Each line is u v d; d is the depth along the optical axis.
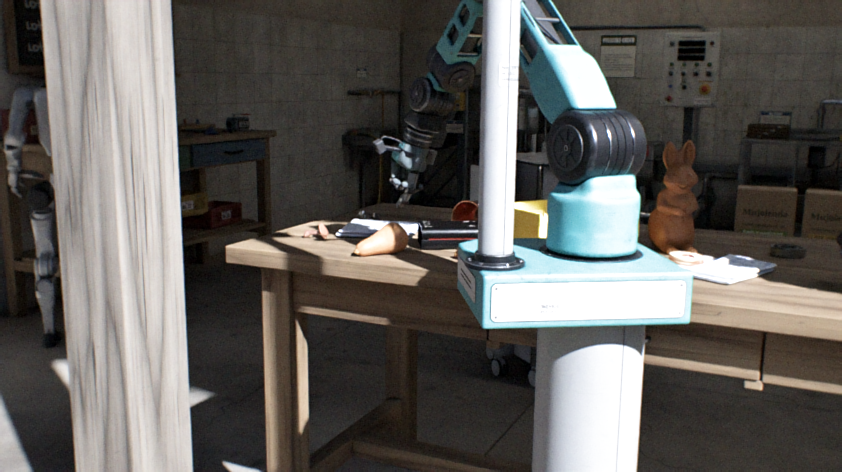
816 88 6.166
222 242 5.496
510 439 2.710
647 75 6.666
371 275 1.695
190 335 3.756
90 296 1.709
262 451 2.602
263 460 2.541
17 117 3.333
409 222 2.108
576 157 1.240
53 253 3.568
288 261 1.777
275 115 5.903
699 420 2.881
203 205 4.541
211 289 4.571
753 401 3.059
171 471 1.846
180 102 5.014
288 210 6.159
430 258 1.740
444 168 7.565
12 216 3.911
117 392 1.723
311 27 6.214
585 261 1.241
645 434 2.762
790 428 2.824
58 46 1.629
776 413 2.951
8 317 3.999
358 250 1.739
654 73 6.640
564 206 1.257
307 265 1.758
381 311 1.763
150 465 1.783
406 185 1.680
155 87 1.694
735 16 6.317
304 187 6.326
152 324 1.749
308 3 6.154
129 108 1.635
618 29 6.701
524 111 6.361
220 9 5.266
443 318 1.702
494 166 1.166
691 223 1.830
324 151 6.537
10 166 3.464
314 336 3.763
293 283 1.848
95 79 1.602
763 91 6.323
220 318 4.025
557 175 1.284
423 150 1.679
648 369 3.385
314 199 6.469
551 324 1.174
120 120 1.617
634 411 1.290
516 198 3.182
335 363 3.411
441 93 1.635
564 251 1.267
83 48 1.602
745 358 1.456
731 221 6.582
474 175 3.268
